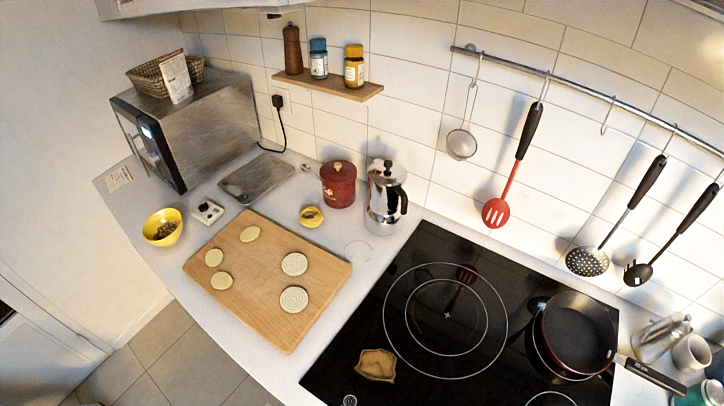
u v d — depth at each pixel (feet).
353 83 2.132
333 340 1.837
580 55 1.341
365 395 1.576
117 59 2.777
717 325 1.442
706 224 1.267
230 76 2.949
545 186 1.945
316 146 3.164
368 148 2.753
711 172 1.126
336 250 2.409
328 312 2.005
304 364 1.723
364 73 2.285
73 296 3.154
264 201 2.812
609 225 1.770
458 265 2.285
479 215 2.458
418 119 2.265
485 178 2.219
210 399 3.744
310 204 2.794
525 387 1.557
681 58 0.982
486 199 2.323
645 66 1.137
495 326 1.893
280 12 1.215
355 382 1.635
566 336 1.773
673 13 0.896
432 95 2.073
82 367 3.444
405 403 1.538
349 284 2.178
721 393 0.972
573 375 1.569
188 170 2.744
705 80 0.944
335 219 2.660
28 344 2.545
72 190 2.837
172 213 2.459
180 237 2.443
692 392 1.118
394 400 1.553
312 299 2.000
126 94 2.819
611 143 1.492
